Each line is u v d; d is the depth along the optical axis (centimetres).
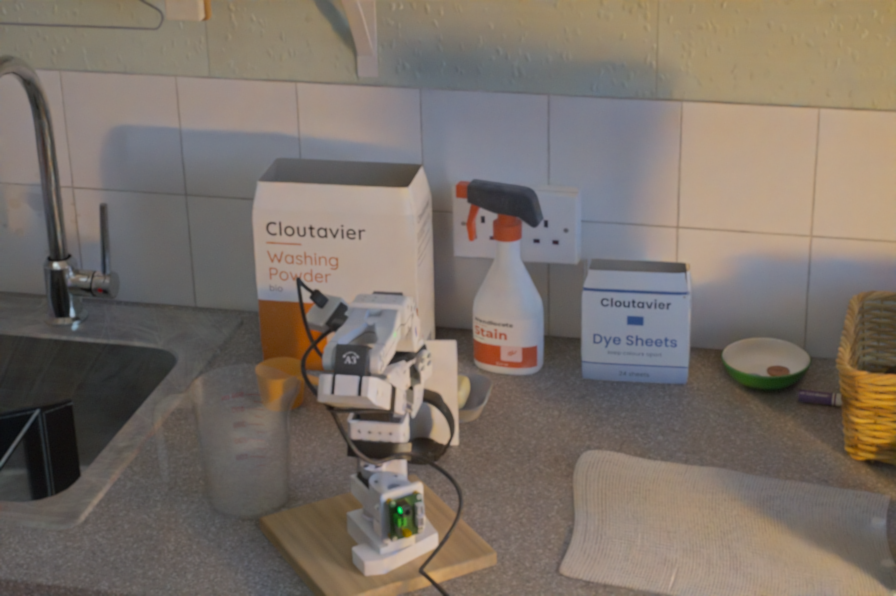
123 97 211.7
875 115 190.6
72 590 163.6
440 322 213.3
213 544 169.5
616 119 197.9
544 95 198.8
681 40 193.2
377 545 161.8
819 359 203.0
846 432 180.2
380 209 193.9
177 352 208.5
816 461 181.3
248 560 166.8
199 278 219.1
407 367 171.5
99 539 170.9
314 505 172.9
